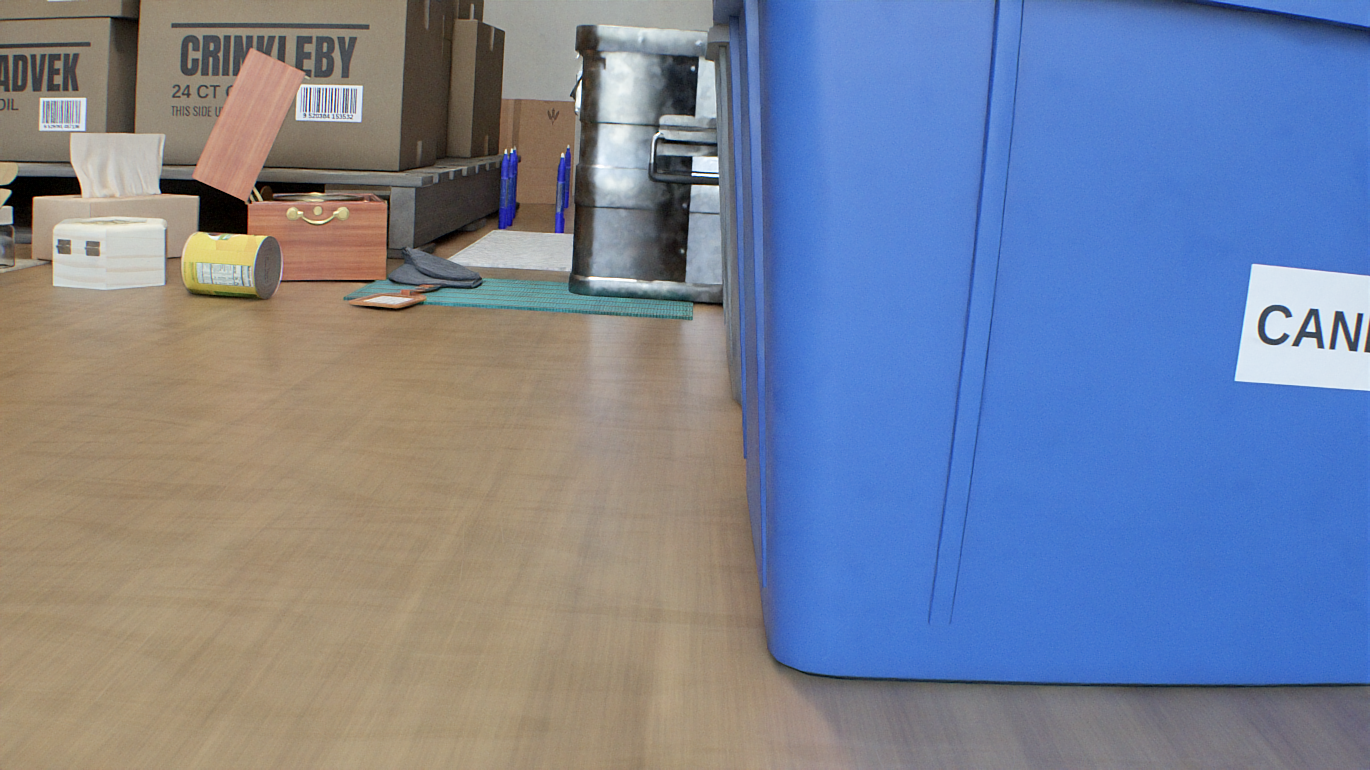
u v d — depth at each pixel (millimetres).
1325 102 499
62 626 563
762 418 583
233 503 766
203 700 507
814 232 521
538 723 515
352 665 555
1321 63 495
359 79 2077
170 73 2071
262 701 512
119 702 496
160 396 1026
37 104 2117
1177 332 527
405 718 510
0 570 621
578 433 996
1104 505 548
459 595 648
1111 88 500
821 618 564
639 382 1200
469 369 1212
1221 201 511
